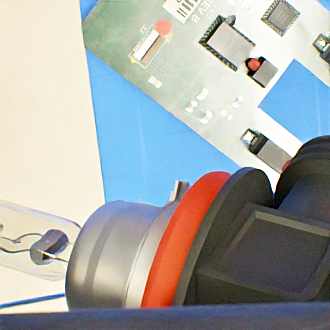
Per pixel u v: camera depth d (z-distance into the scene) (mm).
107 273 112
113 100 251
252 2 251
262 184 118
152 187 258
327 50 257
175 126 255
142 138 254
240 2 250
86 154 250
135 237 112
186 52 250
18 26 240
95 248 113
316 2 255
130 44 246
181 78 251
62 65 244
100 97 250
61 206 252
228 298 102
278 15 252
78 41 244
